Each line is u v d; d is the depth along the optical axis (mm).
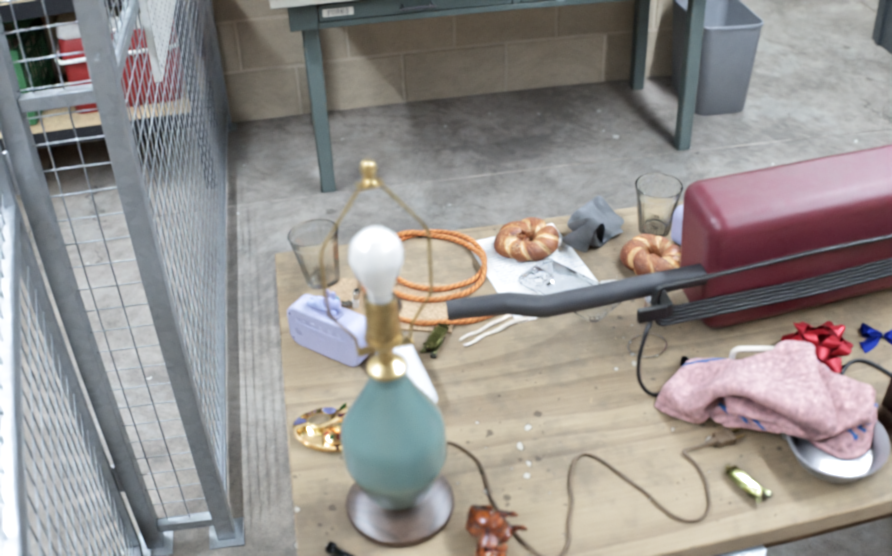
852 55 4121
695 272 1450
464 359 1491
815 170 1465
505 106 3771
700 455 1314
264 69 3630
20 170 1520
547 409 1399
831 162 1478
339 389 1444
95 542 1543
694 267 1456
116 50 1592
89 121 3153
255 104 3702
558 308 1431
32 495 2238
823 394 1278
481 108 3763
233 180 3387
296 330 1506
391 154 3497
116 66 1479
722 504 1242
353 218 3171
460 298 1461
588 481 1286
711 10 3772
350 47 3640
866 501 1229
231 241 3086
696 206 1444
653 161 3412
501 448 1340
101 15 1402
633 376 1448
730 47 3497
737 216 1397
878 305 1559
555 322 1555
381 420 1114
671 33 3849
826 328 1466
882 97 3793
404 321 1553
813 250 1411
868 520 1337
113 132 1515
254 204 3257
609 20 3768
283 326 1565
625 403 1403
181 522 2087
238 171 3435
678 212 1672
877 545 2047
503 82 3845
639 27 3695
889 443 1259
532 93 3856
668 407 1381
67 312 1698
